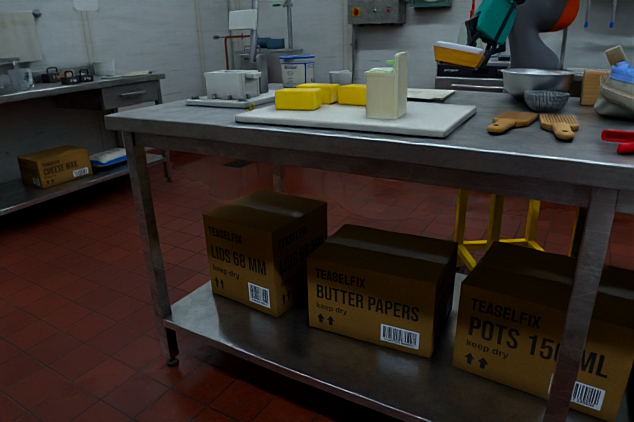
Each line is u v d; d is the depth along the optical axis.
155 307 1.479
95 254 2.395
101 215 2.932
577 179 0.704
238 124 1.036
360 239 1.444
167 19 4.029
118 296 1.995
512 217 2.712
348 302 1.324
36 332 1.747
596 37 3.169
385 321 1.288
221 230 1.493
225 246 1.508
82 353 1.626
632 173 0.661
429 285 1.189
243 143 1.025
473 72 3.105
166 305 1.483
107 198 3.246
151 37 3.915
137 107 3.916
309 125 0.968
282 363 1.267
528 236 2.082
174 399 1.411
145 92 3.173
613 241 2.361
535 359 1.080
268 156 1.055
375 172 0.930
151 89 3.254
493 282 1.135
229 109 1.251
